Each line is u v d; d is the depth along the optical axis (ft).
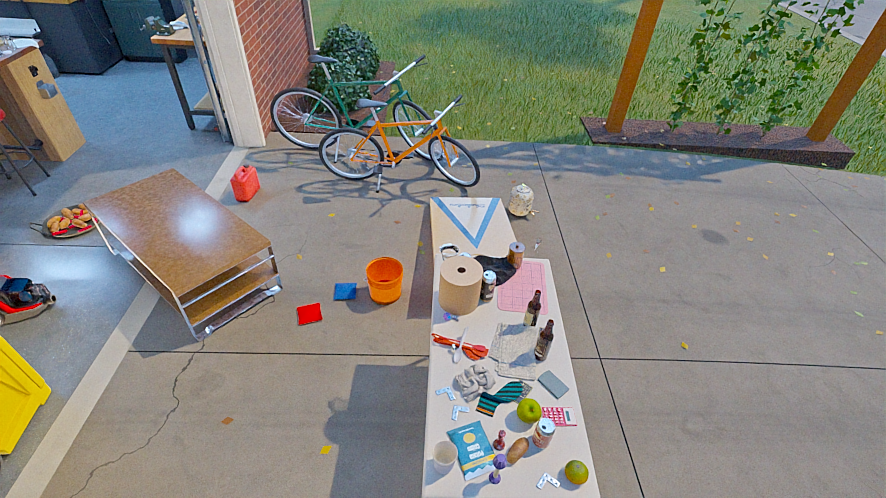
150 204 10.070
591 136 16.945
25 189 12.536
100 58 18.076
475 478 5.214
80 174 13.201
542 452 5.484
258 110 14.551
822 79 26.442
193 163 13.967
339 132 12.442
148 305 9.836
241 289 9.622
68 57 17.638
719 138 17.450
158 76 18.447
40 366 8.614
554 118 17.623
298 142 14.793
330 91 16.275
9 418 7.464
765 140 17.557
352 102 16.846
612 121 16.994
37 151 13.336
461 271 6.887
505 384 6.141
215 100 14.111
